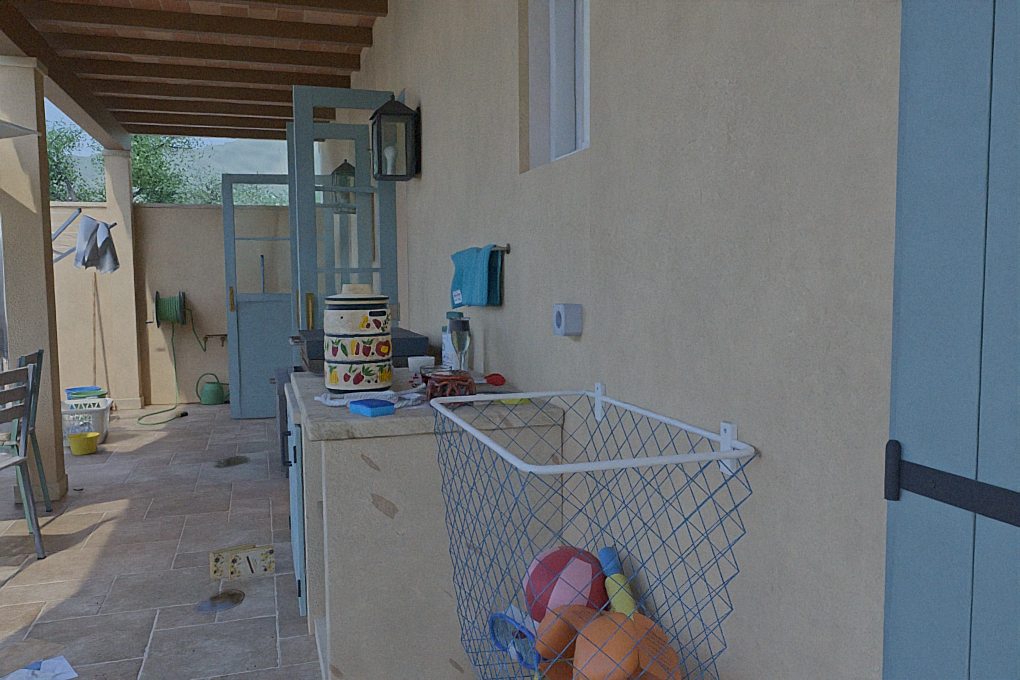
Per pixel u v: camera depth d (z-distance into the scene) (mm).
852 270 999
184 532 3915
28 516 3905
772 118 1143
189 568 3428
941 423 841
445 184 3113
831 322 1039
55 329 4588
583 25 2182
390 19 4197
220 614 2957
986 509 787
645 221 1526
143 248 7760
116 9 4408
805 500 1101
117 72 5501
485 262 2399
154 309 7643
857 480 1003
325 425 1794
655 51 1466
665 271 1457
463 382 1968
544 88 2246
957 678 832
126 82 6059
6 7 3939
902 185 915
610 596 1544
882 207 948
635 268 1573
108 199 7440
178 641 2740
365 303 2205
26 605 3054
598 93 1713
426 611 1911
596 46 1715
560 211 1949
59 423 4605
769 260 1161
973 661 813
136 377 7624
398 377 2595
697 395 1365
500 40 2369
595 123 1733
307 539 2752
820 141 1048
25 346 4411
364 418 1849
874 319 966
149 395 7873
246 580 3287
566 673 1470
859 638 1009
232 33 4593
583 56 2189
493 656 1971
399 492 1870
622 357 1642
